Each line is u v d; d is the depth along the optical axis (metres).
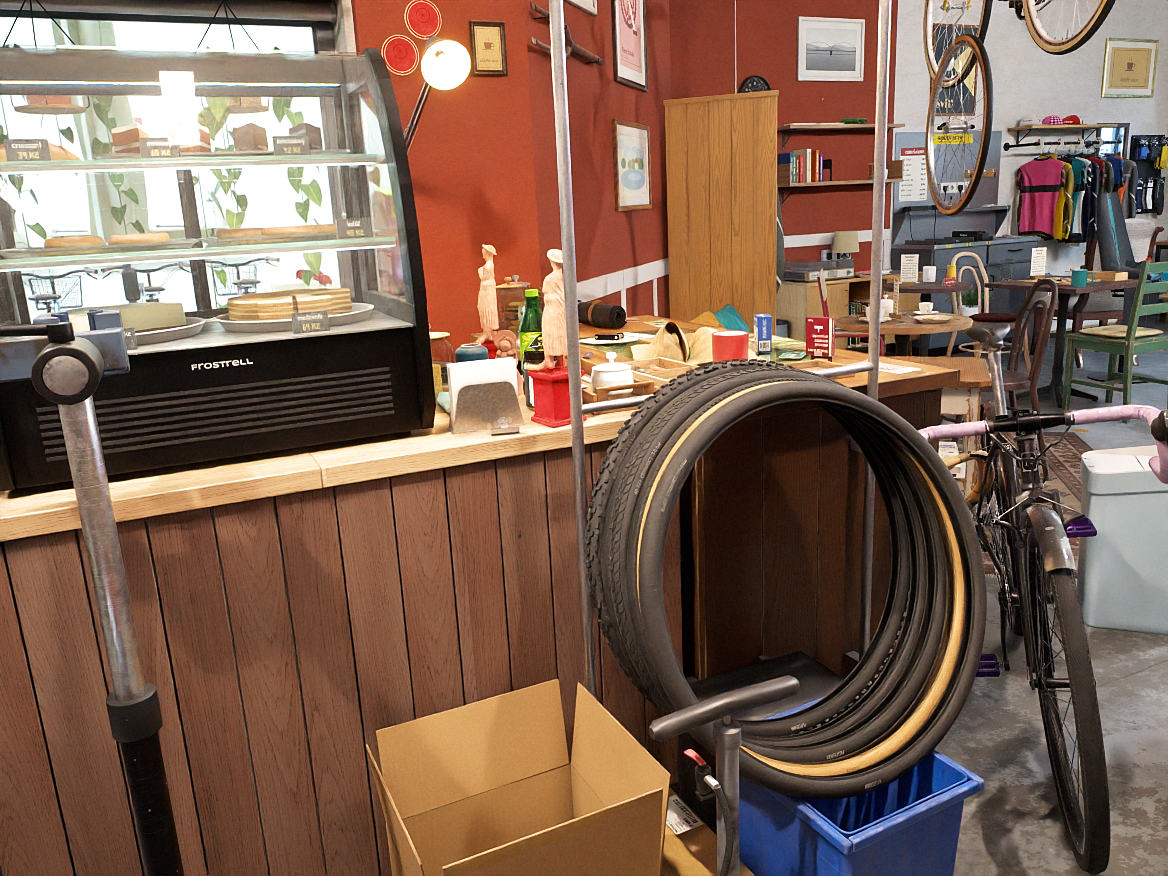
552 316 1.620
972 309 6.476
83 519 1.046
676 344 2.186
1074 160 7.443
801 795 1.418
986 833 1.910
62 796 1.406
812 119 6.853
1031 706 2.366
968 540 1.628
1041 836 1.893
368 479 1.501
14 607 1.324
